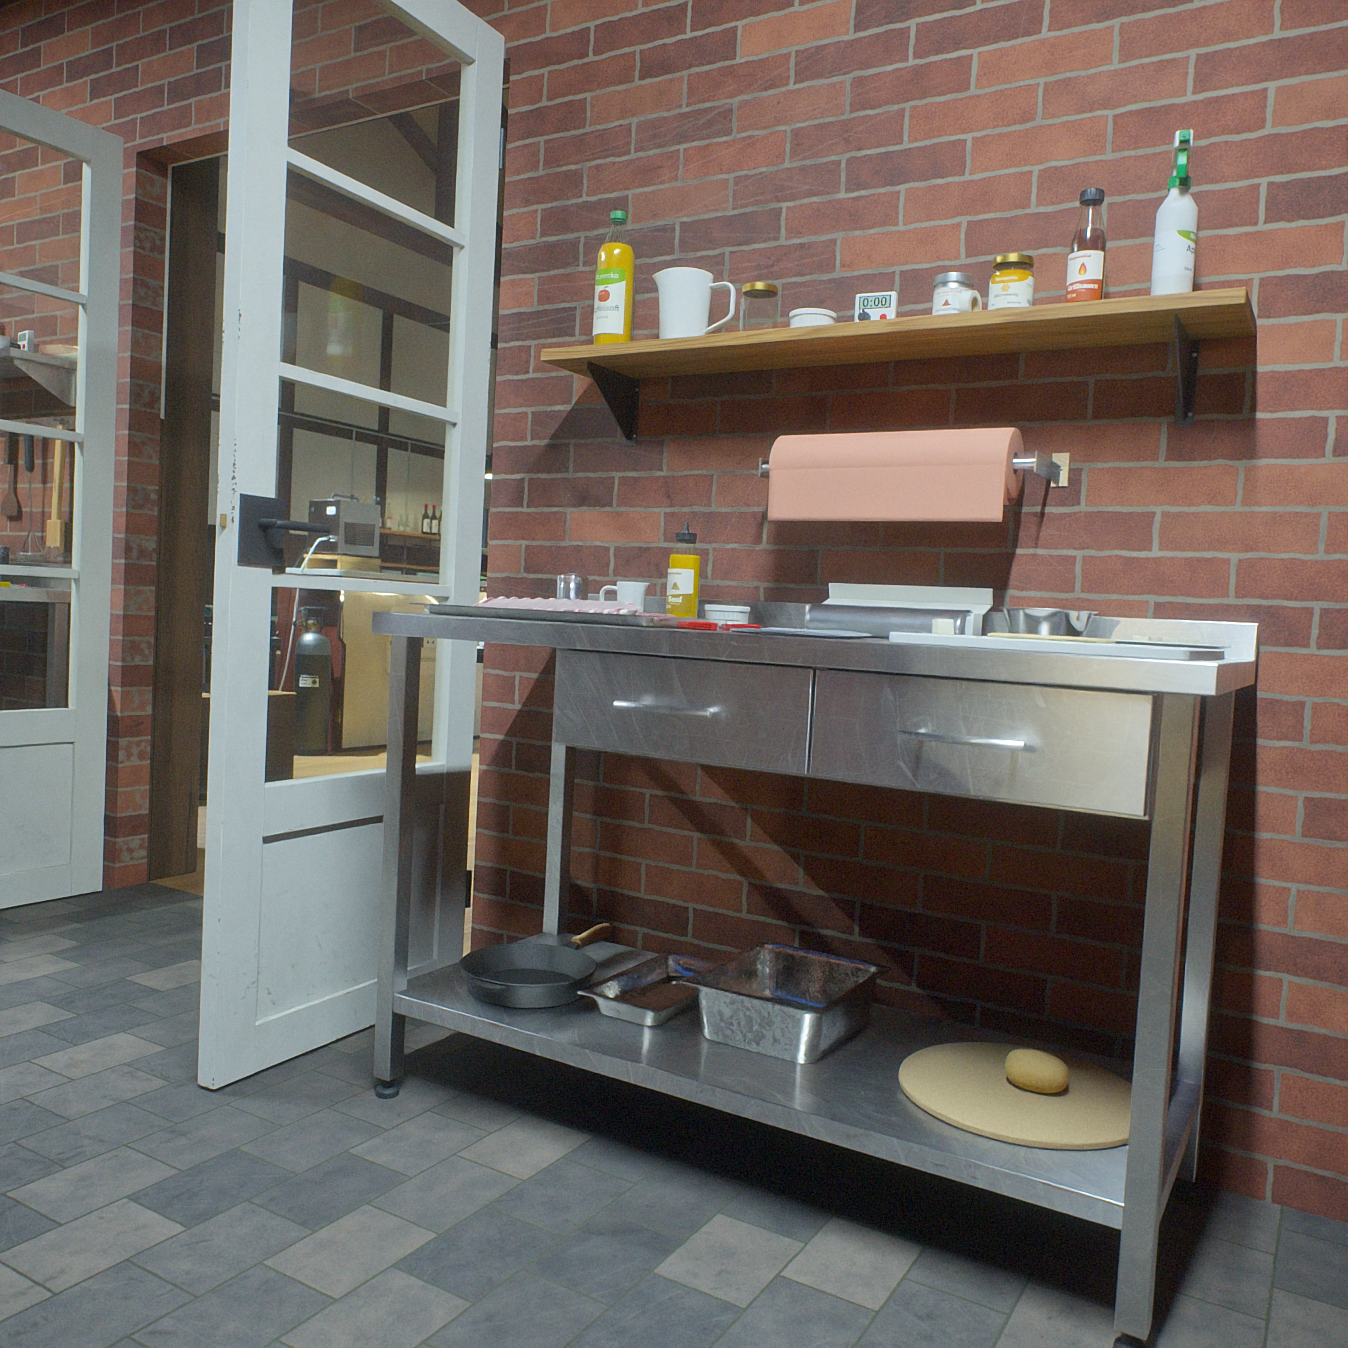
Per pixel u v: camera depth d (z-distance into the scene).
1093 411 2.046
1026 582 2.110
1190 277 1.856
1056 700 1.497
